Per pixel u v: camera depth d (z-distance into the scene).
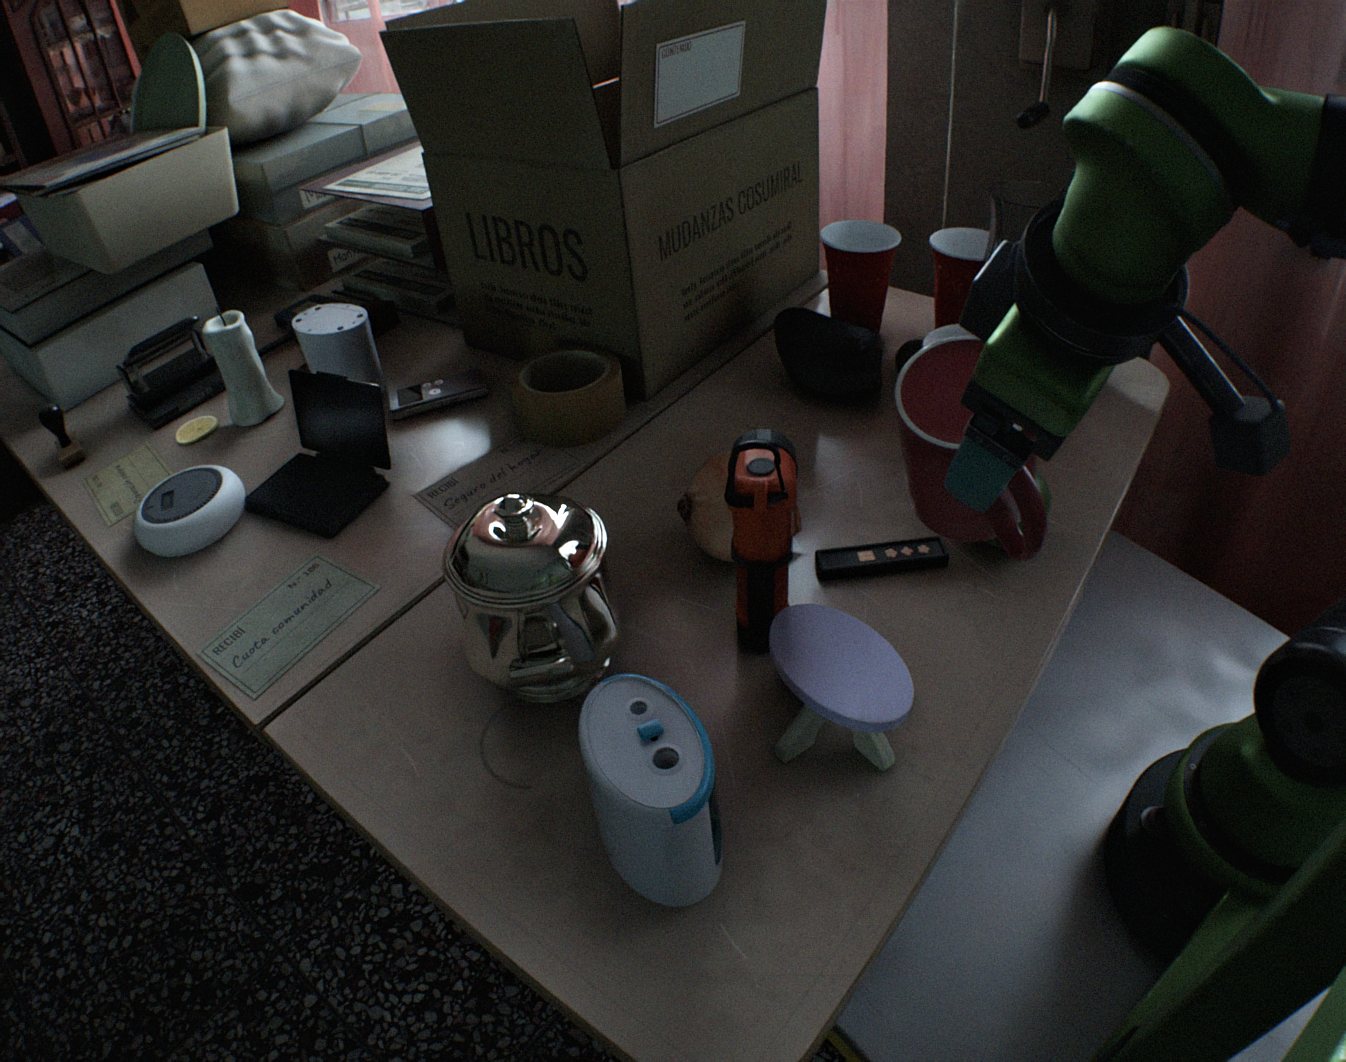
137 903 1.226
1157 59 0.210
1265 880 0.416
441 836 0.465
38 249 1.075
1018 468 0.362
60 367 0.919
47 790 1.413
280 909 1.212
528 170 0.703
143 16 1.027
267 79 1.006
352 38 1.421
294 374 0.739
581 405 0.722
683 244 0.746
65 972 1.128
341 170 1.102
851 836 0.441
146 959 1.148
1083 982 0.482
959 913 0.534
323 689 0.558
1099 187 0.245
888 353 0.818
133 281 0.987
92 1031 1.054
